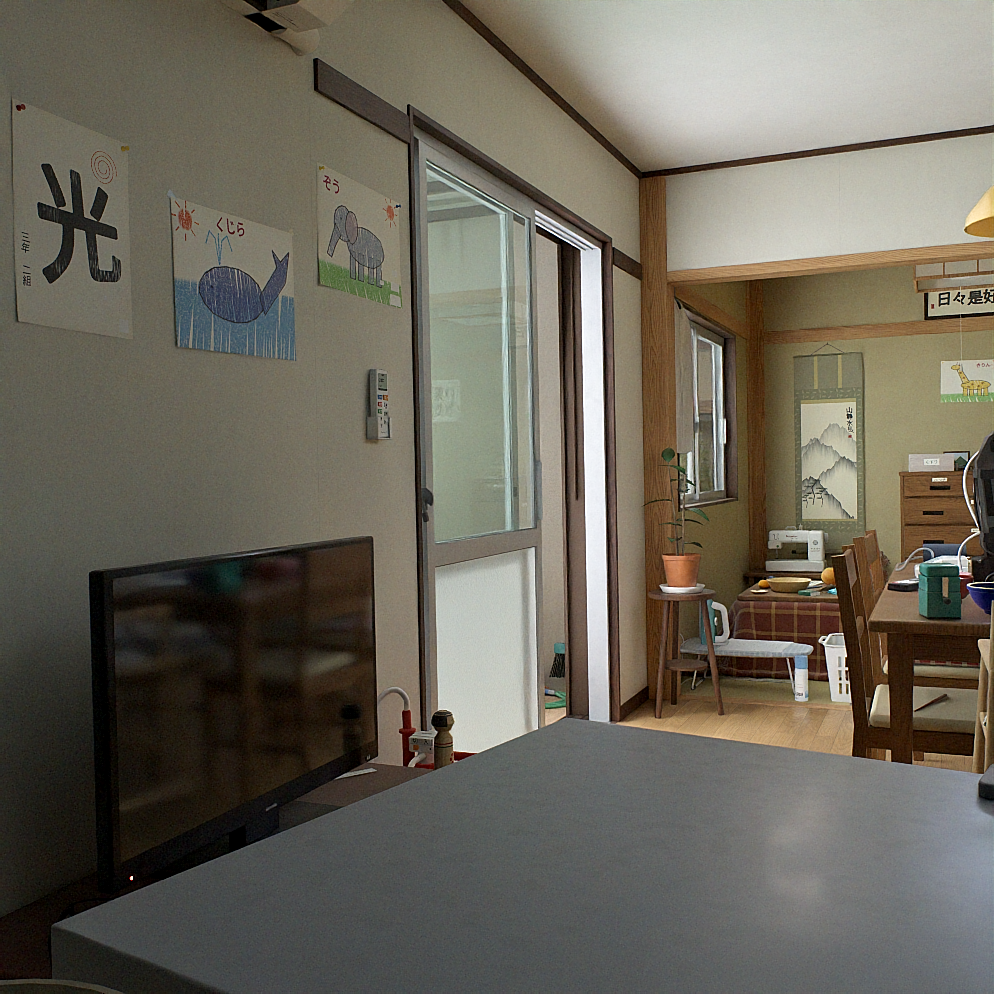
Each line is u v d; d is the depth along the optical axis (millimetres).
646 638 4828
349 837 609
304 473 2279
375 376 2516
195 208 1955
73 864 1670
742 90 3744
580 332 4467
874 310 7051
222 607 1660
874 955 451
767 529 7372
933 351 6914
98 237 1729
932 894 513
